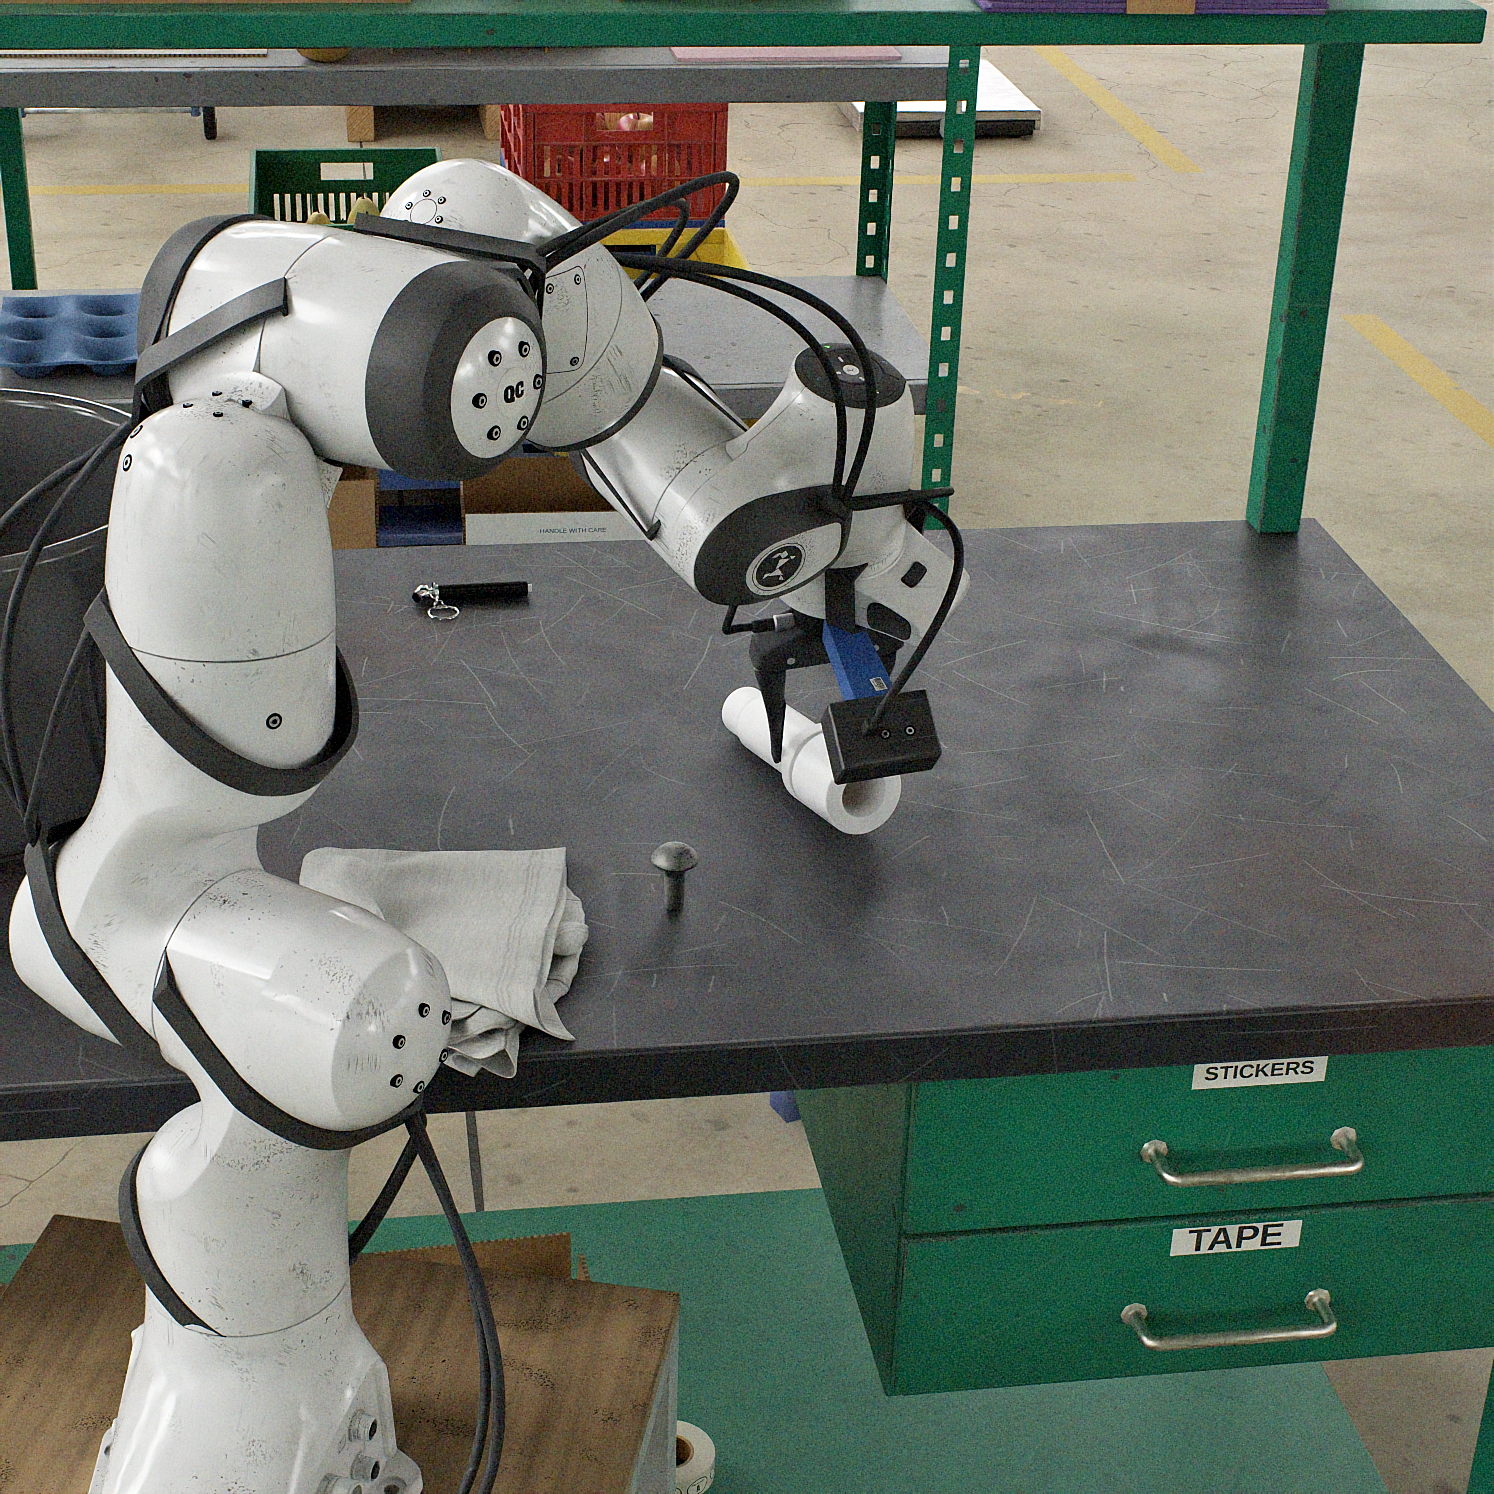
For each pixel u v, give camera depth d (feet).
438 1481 4.931
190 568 3.979
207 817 4.146
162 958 4.295
